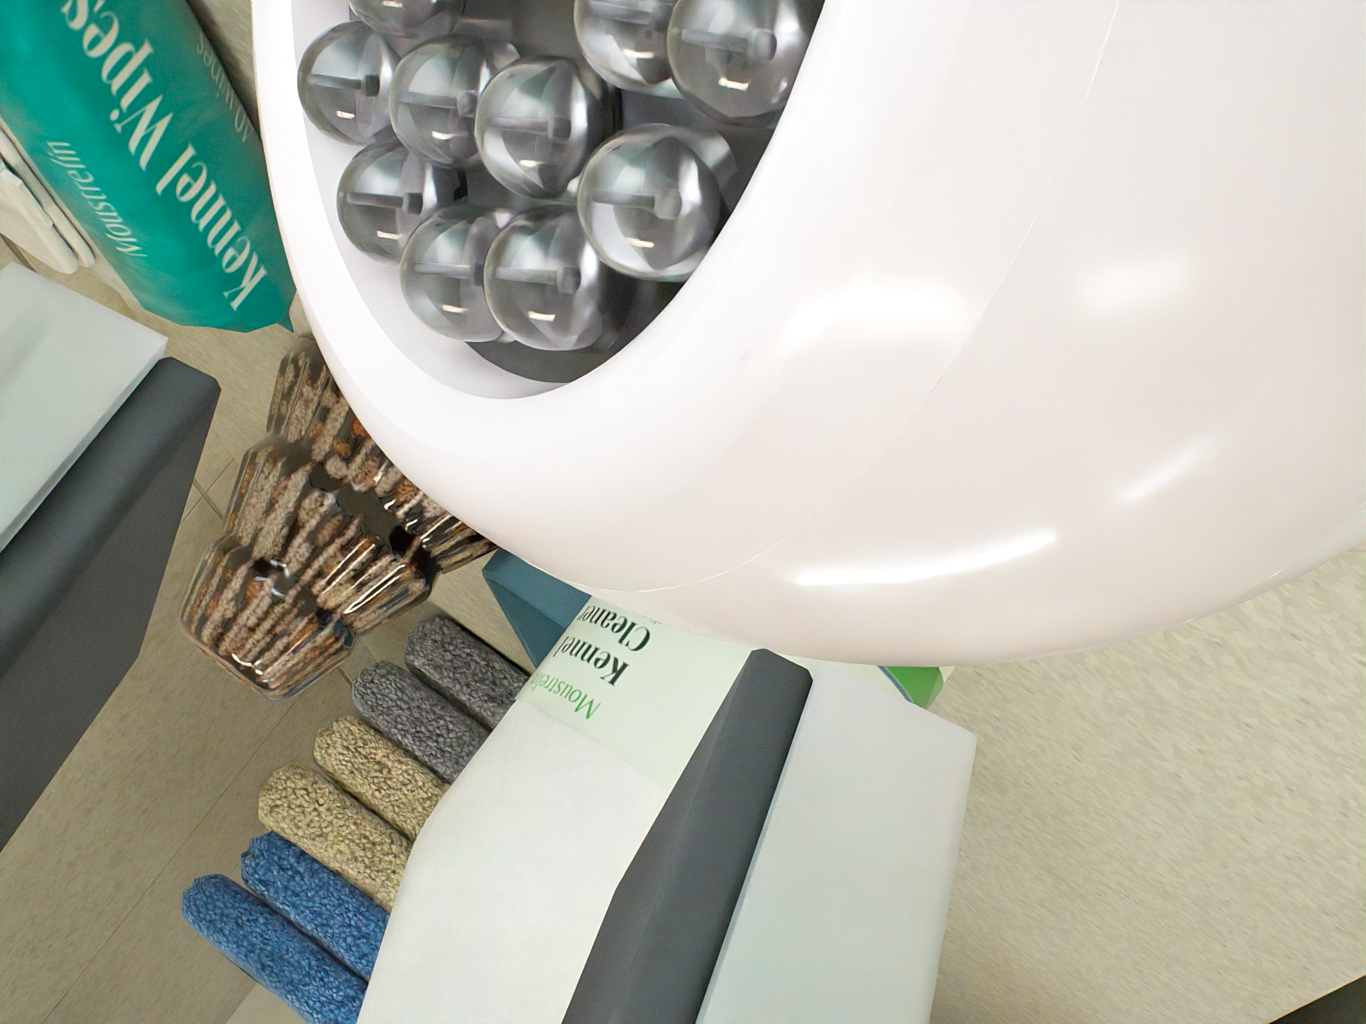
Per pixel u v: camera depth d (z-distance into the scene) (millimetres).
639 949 58
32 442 62
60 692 65
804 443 103
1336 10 92
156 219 505
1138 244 96
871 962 59
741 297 100
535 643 744
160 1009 1456
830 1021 57
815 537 109
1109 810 565
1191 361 100
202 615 686
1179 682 447
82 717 70
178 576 1084
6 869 1112
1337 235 98
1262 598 382
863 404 101
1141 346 99
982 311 97
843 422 102
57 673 63
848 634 119
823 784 63
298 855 994
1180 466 105
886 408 101
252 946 982
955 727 67
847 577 112
